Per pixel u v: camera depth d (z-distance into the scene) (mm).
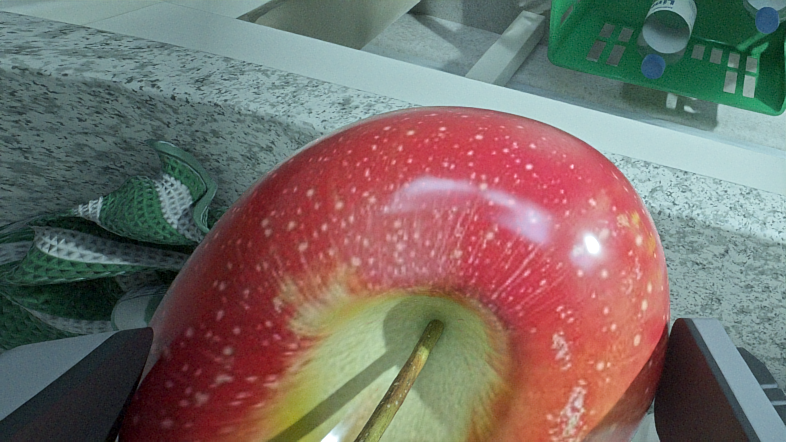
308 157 92
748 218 288
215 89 268
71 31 278
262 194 89
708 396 96
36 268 271
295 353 84
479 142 96
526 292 90
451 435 92
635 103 1167
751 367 107
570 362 93
